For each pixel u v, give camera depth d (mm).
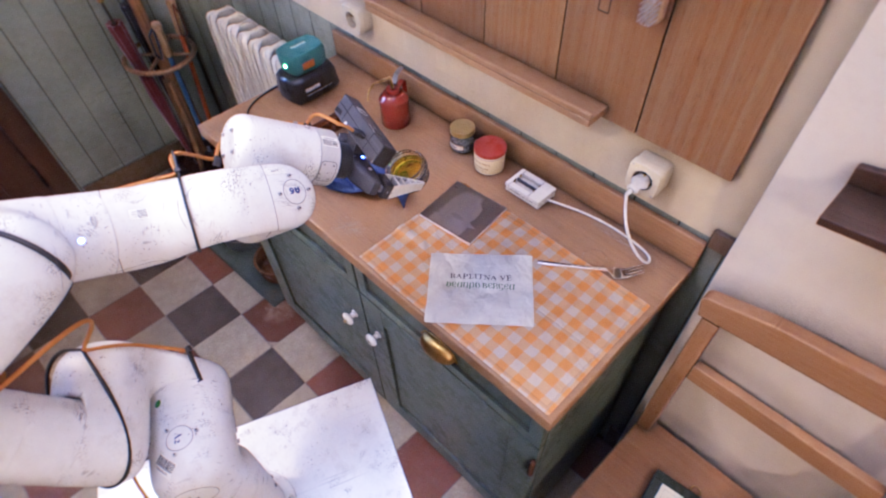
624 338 986
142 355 652
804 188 788
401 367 1443
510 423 1087
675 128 921
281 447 955
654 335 1298
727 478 1243
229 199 576
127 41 1972
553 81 1038
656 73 888
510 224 1157
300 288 1749
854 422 965
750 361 1055
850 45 698
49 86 2089
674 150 947
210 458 641
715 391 1075
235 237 587
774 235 864
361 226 1164
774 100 792
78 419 557
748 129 834
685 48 831
